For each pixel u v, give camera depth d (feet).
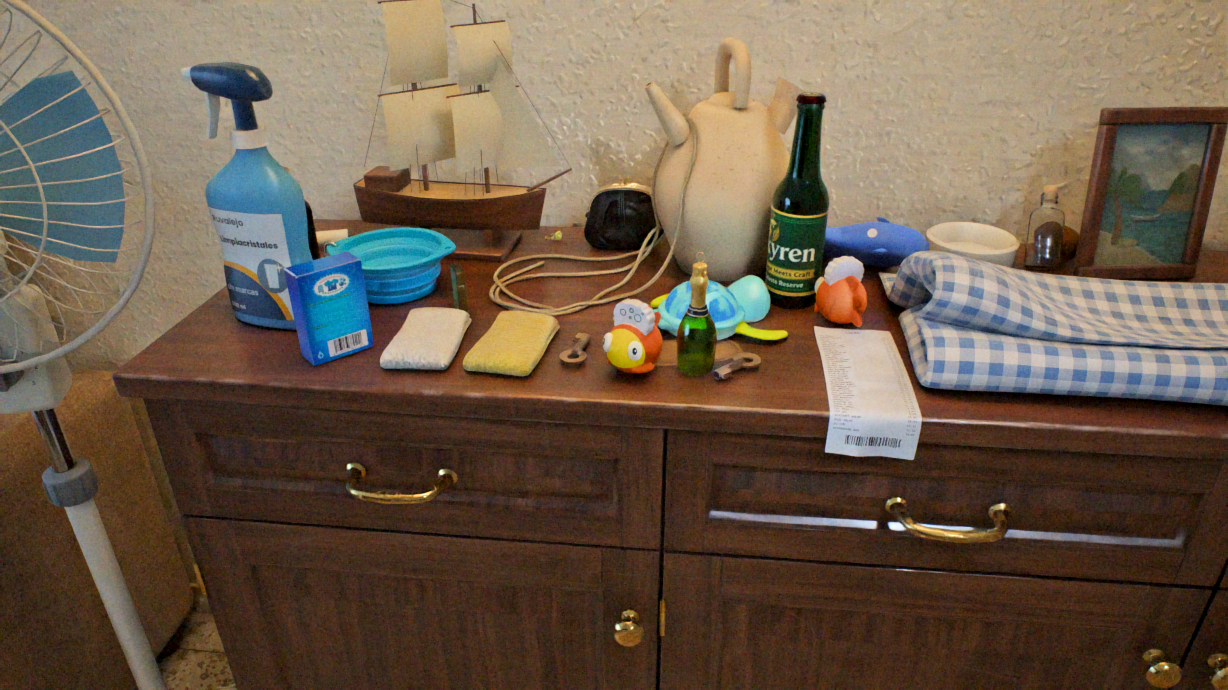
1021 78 3.366
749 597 2.838
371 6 3.514
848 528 2.660
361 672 3.251
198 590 5.300
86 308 4.404
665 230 3.243
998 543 2.618
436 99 3.340
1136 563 2.596
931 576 2.709
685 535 2.739
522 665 3.128
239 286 2.851
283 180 2.681
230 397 2.617
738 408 2.438
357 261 2.629
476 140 3.272
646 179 3.739
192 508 2.930
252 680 3.345
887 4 3.293
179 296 4.304
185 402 2.709
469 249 3.480
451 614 3.041
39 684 3.897
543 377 2.597
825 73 3.442
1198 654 2.743
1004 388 2.434
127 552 4.486
